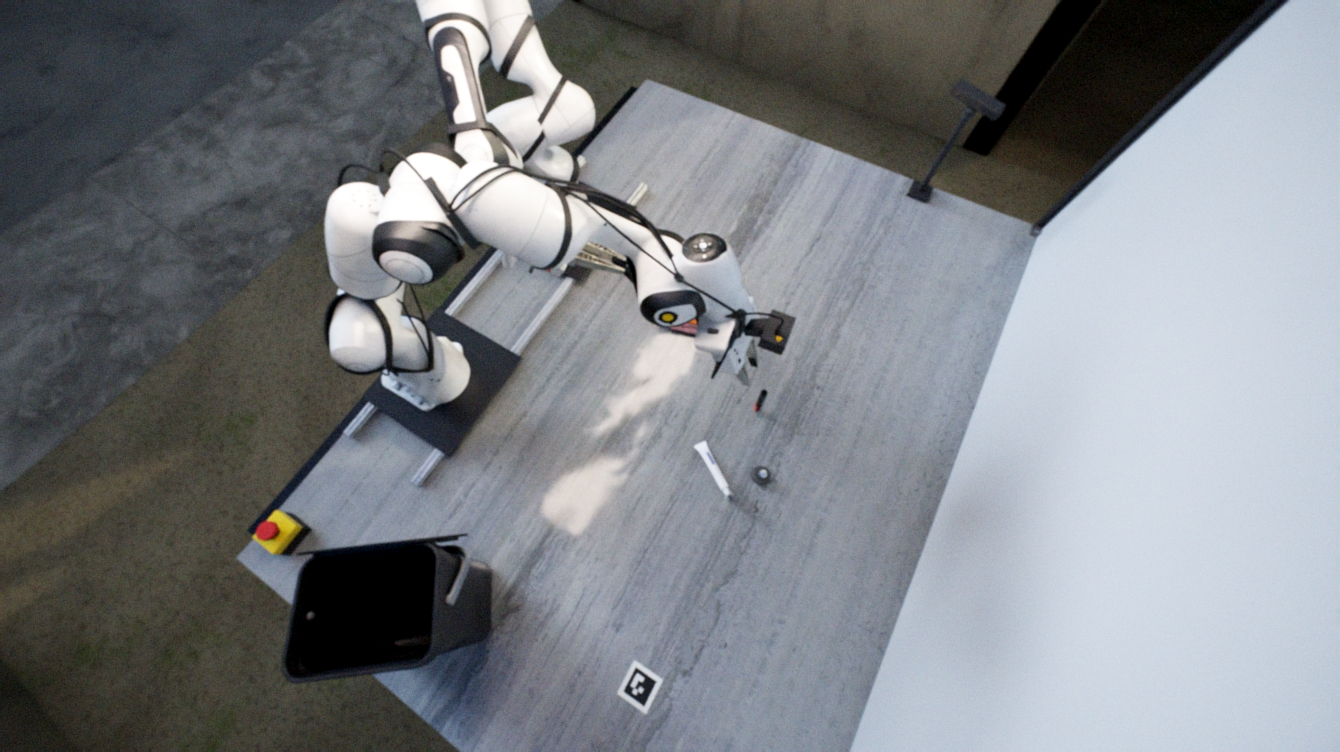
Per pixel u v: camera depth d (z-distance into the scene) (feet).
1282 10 2.816
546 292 4.470
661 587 3.450
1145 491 1.915
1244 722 1.302
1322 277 1.727
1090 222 3.590
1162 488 1.853
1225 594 1.483
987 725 2.075
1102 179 3.792
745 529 3.579
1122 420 2.226
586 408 4.008
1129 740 1.529
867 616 3.317
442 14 2.686
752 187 4.854
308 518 3.753
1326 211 1.854
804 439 3.824
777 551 3.509
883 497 3.622
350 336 2.817
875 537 3.514
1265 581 1.409
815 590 3.396
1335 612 1.247
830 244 4.541
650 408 3.983
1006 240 4.474
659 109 5.355
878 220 4.627
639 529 3.614
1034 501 2.526
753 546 3.530
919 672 2.736
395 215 2.112
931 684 2.577
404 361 3.389
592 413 3.989
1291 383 1.627
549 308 4.323
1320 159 2.008
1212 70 3.150
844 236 4.571
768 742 3.065
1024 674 2.021
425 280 2.248
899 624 3.239
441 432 3.890
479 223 2.161
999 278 4.318
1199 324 2.105
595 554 3.558
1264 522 1.486
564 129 3.595
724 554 3.518
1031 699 1.929
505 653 3.328
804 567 3.458
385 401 4.019
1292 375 1.638
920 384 3.959
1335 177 1.899
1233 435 1.709
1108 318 2.740
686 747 3.074
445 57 2.664
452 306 4.382
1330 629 1.240
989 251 4.435
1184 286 2.312
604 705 3.183
